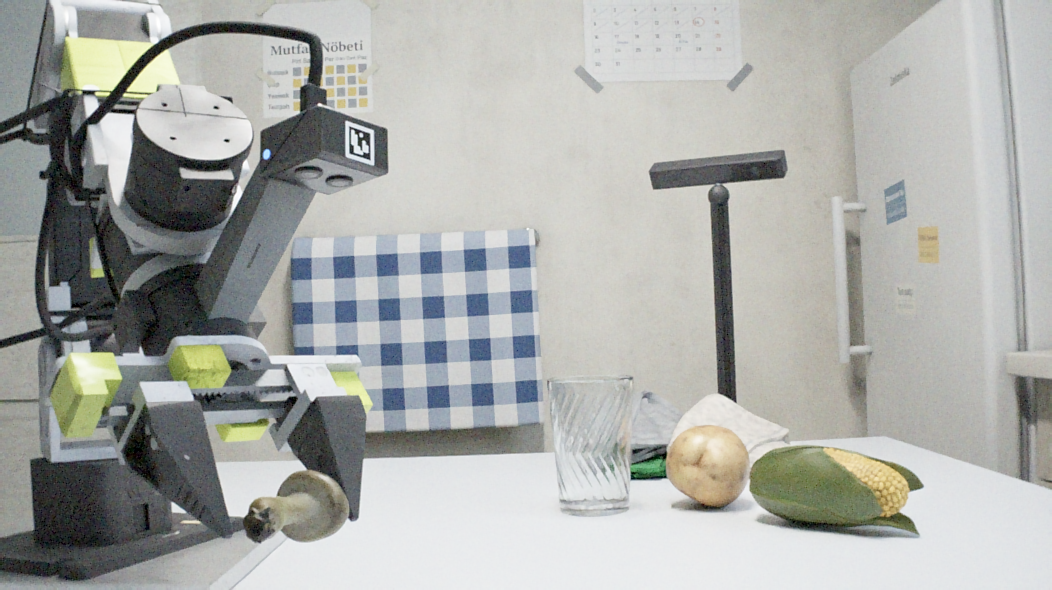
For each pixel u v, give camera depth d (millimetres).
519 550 750
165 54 652
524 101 1939
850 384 1920
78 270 696
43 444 709
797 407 1920
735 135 1933
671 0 1939
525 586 646
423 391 1846
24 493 1751
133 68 501
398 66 1942
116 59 627
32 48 1787
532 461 1228
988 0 1353
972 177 1367
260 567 717
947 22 1415
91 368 424
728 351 1258
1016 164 1359
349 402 494
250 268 481
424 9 1945
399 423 1846
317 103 457
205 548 711
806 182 1930
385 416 1846
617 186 1933
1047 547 654
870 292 1827
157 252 495
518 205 1934
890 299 1723
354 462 478
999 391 1341
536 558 723
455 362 1852
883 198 1736
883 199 1736
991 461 1343
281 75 1942
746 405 1921
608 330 1927
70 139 523
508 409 1835
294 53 1943
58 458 679
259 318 524
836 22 1937
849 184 1929
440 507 941
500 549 756
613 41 1939
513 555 735
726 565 675
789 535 755
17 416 1759
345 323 1851
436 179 1937
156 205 476
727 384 1259
